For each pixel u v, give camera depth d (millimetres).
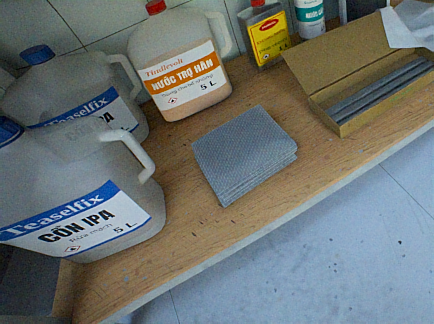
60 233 355
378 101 667
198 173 567
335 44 718
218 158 528
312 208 689
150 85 591
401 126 629
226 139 561
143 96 774
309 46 697
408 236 625
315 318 510
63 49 575
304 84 660
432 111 655
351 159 576
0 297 540
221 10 789
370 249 610
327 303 531
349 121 598
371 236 631
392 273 569
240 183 498
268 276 574
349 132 619
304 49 691
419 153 785
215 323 499
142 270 420
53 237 354
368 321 502
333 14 1041
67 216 344
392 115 654
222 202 502
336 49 713
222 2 777
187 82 634
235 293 546
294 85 748
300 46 691
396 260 588
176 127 666
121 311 390
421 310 509
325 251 612
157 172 571
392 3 1061
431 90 705
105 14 595
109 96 526
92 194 346
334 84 686
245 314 515
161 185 547
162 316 504
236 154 534
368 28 762
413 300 525
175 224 485
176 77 611
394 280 558
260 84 760
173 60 585
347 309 521
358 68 711
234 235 472
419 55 807
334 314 515
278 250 616
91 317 368
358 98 680
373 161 595
